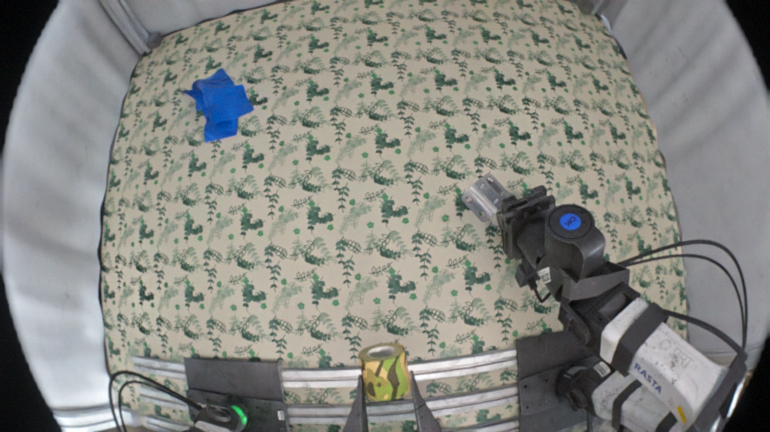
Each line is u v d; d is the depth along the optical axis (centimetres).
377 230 62.3
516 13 75.8
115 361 54.5
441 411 51.9
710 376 17.4
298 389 55.4
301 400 54.9
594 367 41.7
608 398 34.5
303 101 68.6
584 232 33.0
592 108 69.2
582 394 39.9
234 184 64.3
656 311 27.4
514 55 72.1
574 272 34.7
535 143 66.7
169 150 66.3
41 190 39.7
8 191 25.4
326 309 59.0
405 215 63.0
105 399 47.7
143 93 70.5
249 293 59.4
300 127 67.2
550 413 50.7
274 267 60.6
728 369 15.9
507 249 50.9
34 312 31.4
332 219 62.8
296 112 68.0
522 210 44.1
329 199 63.6
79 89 49.8
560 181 64.8
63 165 47.3
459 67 70.8
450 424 53.9
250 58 71.8
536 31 74.4
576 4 78.0
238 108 66.7
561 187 64.5
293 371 53.5
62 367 36.7
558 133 67.3
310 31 73.4
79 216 53.8
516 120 67.8
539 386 51.2
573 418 50.2
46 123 39.1
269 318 58.4
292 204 63.4
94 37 50.8
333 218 62.8
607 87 70.9
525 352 53.7
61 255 45.6
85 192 56.7
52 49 33.2
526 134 67.1
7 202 25.2
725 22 28.1
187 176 64.8
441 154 65.8
